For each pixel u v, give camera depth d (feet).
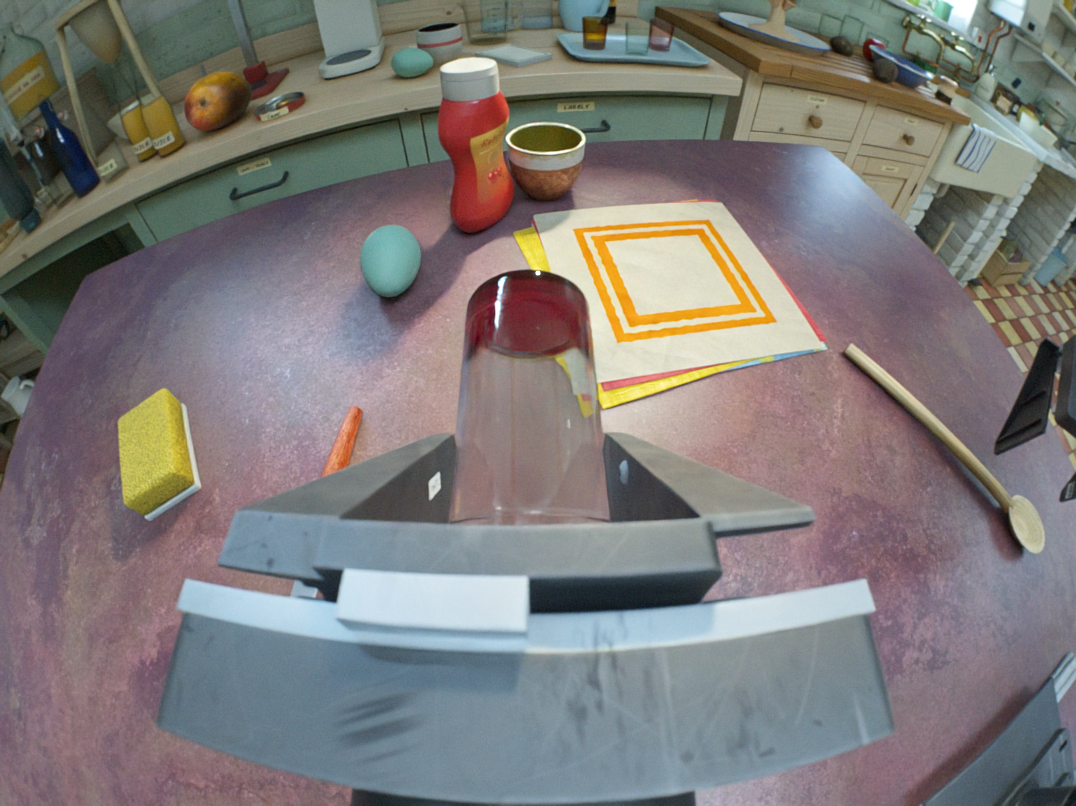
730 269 1.450
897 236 1.660
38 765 0.509
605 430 1.142
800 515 0.200
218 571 0.935
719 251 1.502
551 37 2.801
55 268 2.894
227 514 1.018
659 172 1.822
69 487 1.033
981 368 1.244
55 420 1.179
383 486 0.268
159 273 1.595
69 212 1.959
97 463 1.086
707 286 1.402
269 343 1.326
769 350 1.259
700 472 0.296
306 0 2.725
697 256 1.483
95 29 1.571
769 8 3.360
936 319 1.373
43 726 0.592
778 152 2.016
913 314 1.381
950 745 0.622
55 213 2.027
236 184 2.423
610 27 3.061
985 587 0.831
